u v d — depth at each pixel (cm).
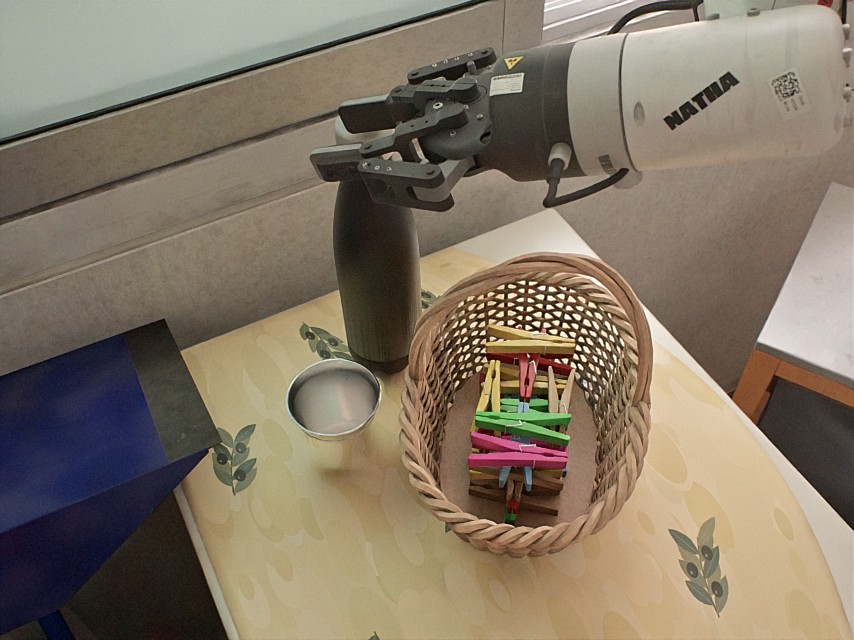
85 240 75.1
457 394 76.0
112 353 79.7
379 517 68.8
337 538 67.7
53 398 74.4
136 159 72.8
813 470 130.8
